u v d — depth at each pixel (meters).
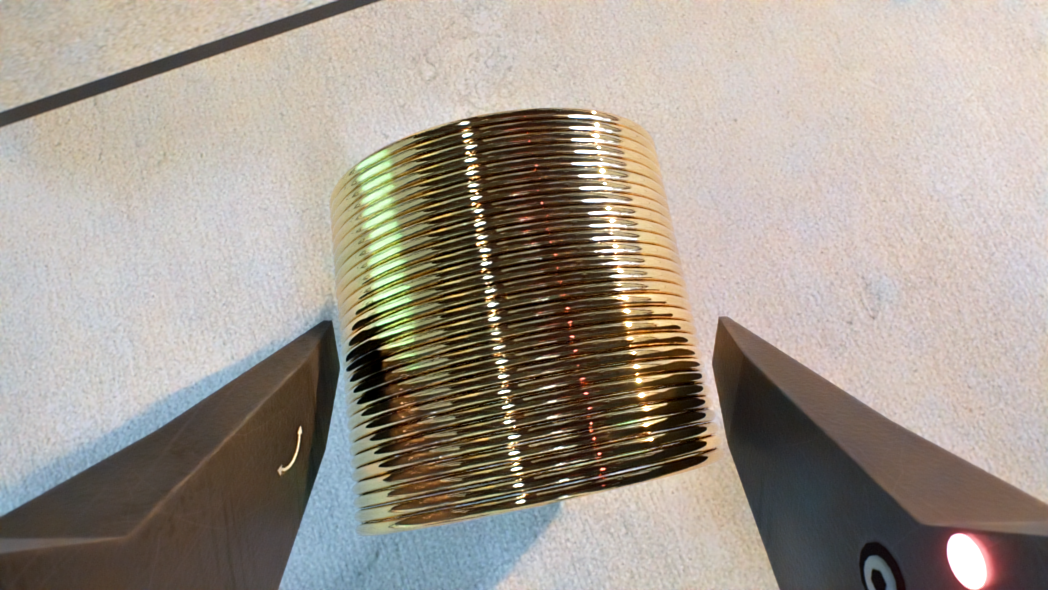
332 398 0.123
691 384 0.121
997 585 0.063
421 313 0.113
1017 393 0.170
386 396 0.114
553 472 0.104
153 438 0.088
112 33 0.195
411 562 0.164
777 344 0.174
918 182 0.182
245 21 0.195
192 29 0.195
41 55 0.194
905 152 0.184
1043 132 0.184
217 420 0.092
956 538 0.067
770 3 0.194
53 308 0.179
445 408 0.108
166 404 0.173
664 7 0.194
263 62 0.193
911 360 0.172
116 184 0.186
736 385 0.115
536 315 0.110
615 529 0.165
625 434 0.108
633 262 0.118
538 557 0.164
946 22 0.192
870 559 0.081
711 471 0.168
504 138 0.117
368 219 0.122
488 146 0.116
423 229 0.115
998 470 0.167
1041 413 0.169
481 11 0.195
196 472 0.082
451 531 0.166
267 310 0.178
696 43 0.192
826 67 0.189
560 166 0.118
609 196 0.120
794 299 0.176
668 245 0.129
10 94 0.192
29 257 0.182
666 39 0.192
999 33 0.191
